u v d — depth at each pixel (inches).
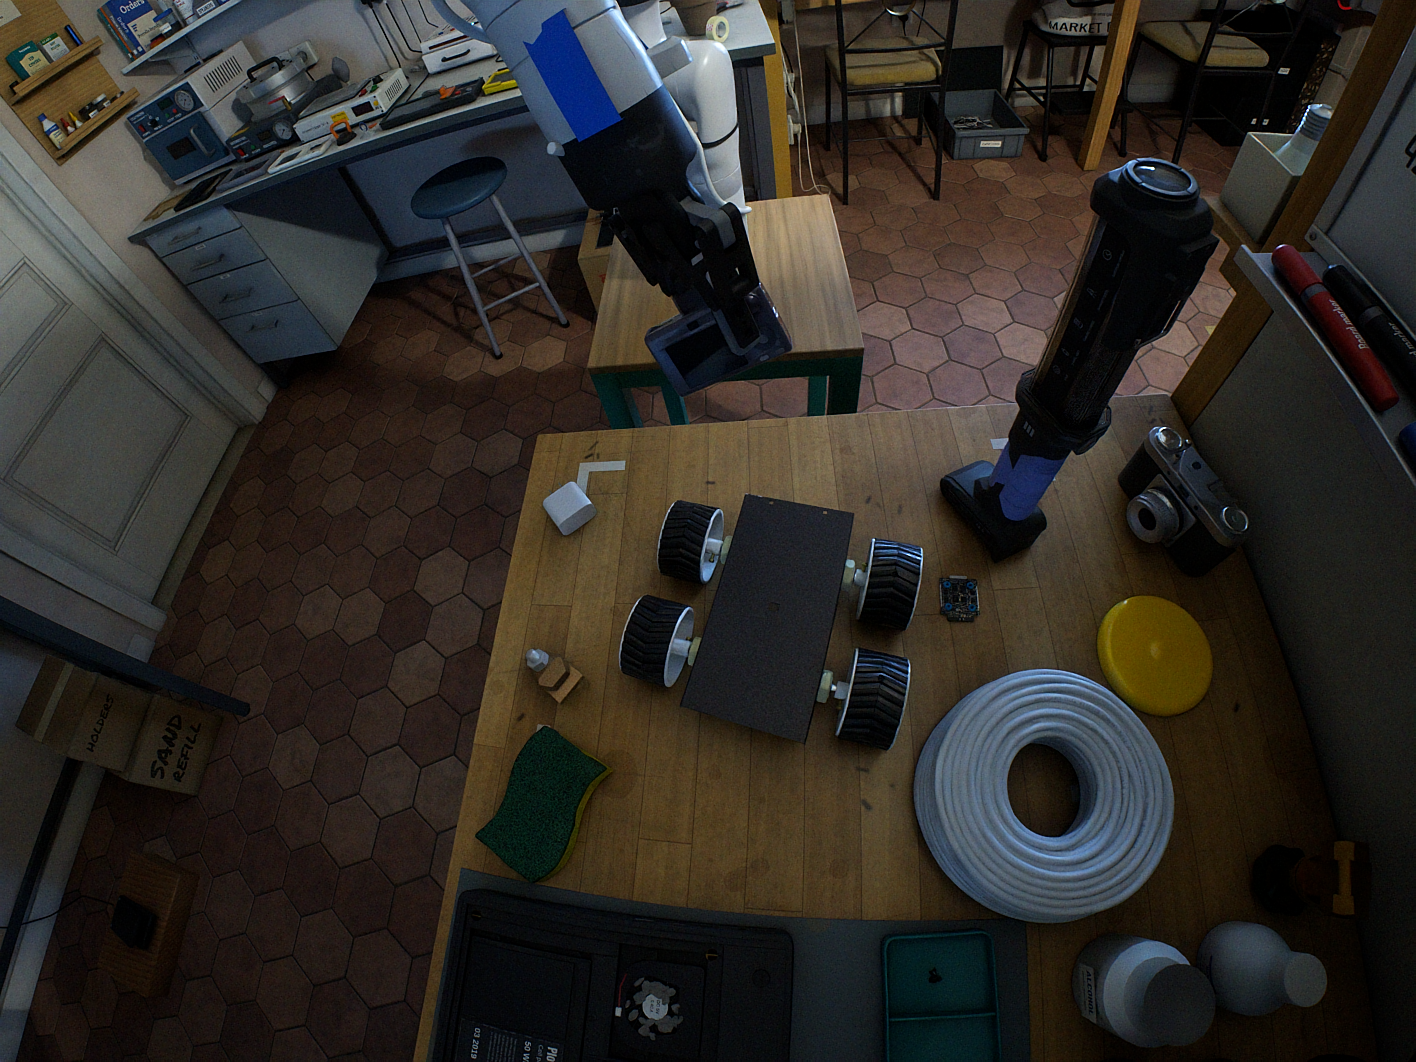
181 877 44.87
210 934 42.95
